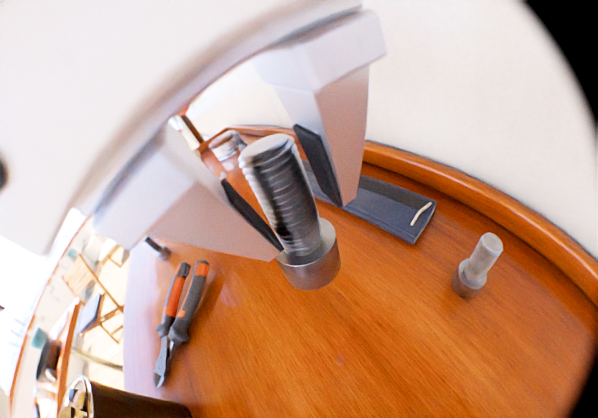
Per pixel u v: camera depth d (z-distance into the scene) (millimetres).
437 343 111
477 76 69
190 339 240
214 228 51
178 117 2172
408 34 95
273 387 159
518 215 89
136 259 481
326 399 132
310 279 84
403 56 120
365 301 170
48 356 679
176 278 290
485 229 129
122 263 2941
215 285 281
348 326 164
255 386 167
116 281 2654
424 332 123
